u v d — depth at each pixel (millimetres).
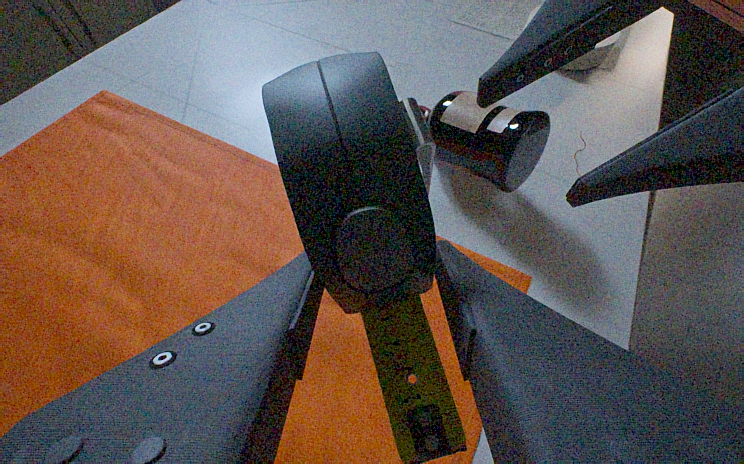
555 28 114
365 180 79
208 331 71
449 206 276
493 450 61
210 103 342
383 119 81
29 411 196
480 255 252
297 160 80
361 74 86
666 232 393
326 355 214
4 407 197
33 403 198
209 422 51
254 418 53
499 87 119
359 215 77
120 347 215
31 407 197
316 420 195
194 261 247
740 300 350
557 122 331
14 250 251
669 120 1676
